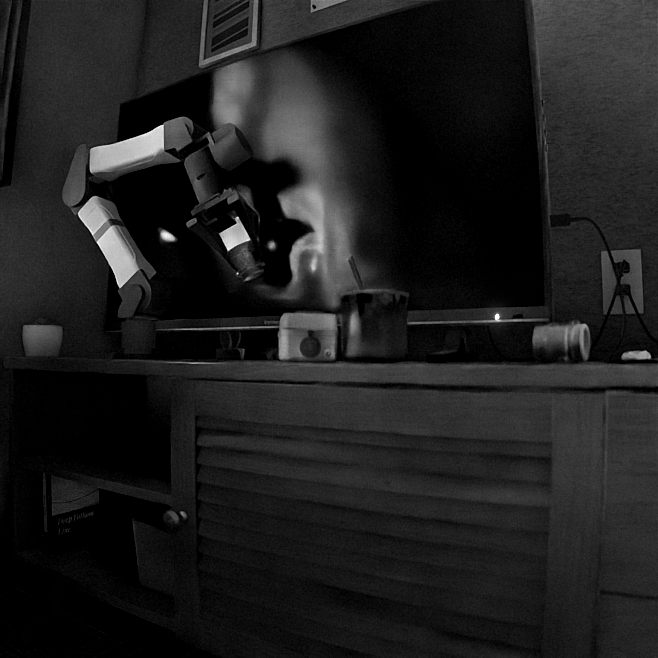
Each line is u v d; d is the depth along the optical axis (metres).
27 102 1.184
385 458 0.593
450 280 0.792
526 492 0.517
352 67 0.891
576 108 0.916
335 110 0.903
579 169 0.912
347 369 0.624
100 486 0.868
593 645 0.486
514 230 0.748
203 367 0.732
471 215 0.780
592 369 0.495
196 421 0.727
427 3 0.827
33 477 1.029
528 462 0.521
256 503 0.675
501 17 0.766
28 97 1.185
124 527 1.031
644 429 0.461
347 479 0.612
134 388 1.293
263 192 0.969
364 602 0.596
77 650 0.885
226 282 1.000
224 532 0.699
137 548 0.875
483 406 0.538
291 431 0.652
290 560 0.652
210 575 0.714
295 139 0.941
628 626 0.454
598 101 0.897
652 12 0.850
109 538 0.961
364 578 0.600
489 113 0.772
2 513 1.116
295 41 0.954
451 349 0.775
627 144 0.871
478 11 0.784
